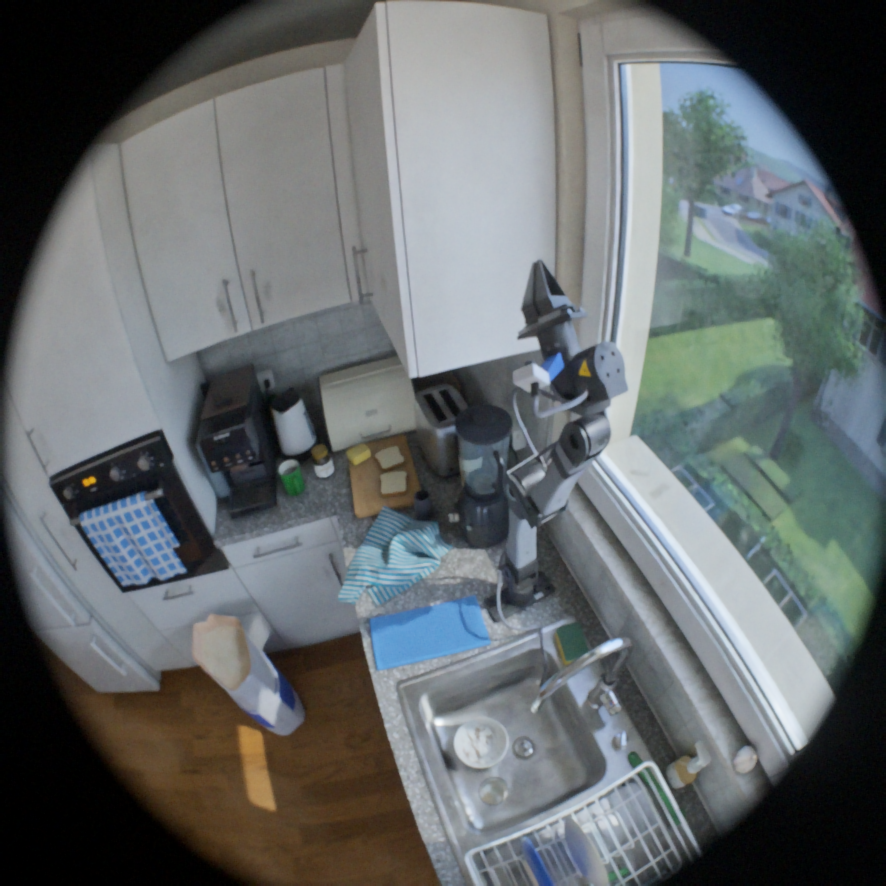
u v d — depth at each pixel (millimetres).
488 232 759
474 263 788
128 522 1017
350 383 1617
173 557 1162
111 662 1260
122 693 1520
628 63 456
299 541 1439
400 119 581
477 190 703
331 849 1115
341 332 1679
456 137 630
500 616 950
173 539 1177
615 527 928
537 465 854
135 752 1263
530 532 942
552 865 537
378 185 744
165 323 1061
